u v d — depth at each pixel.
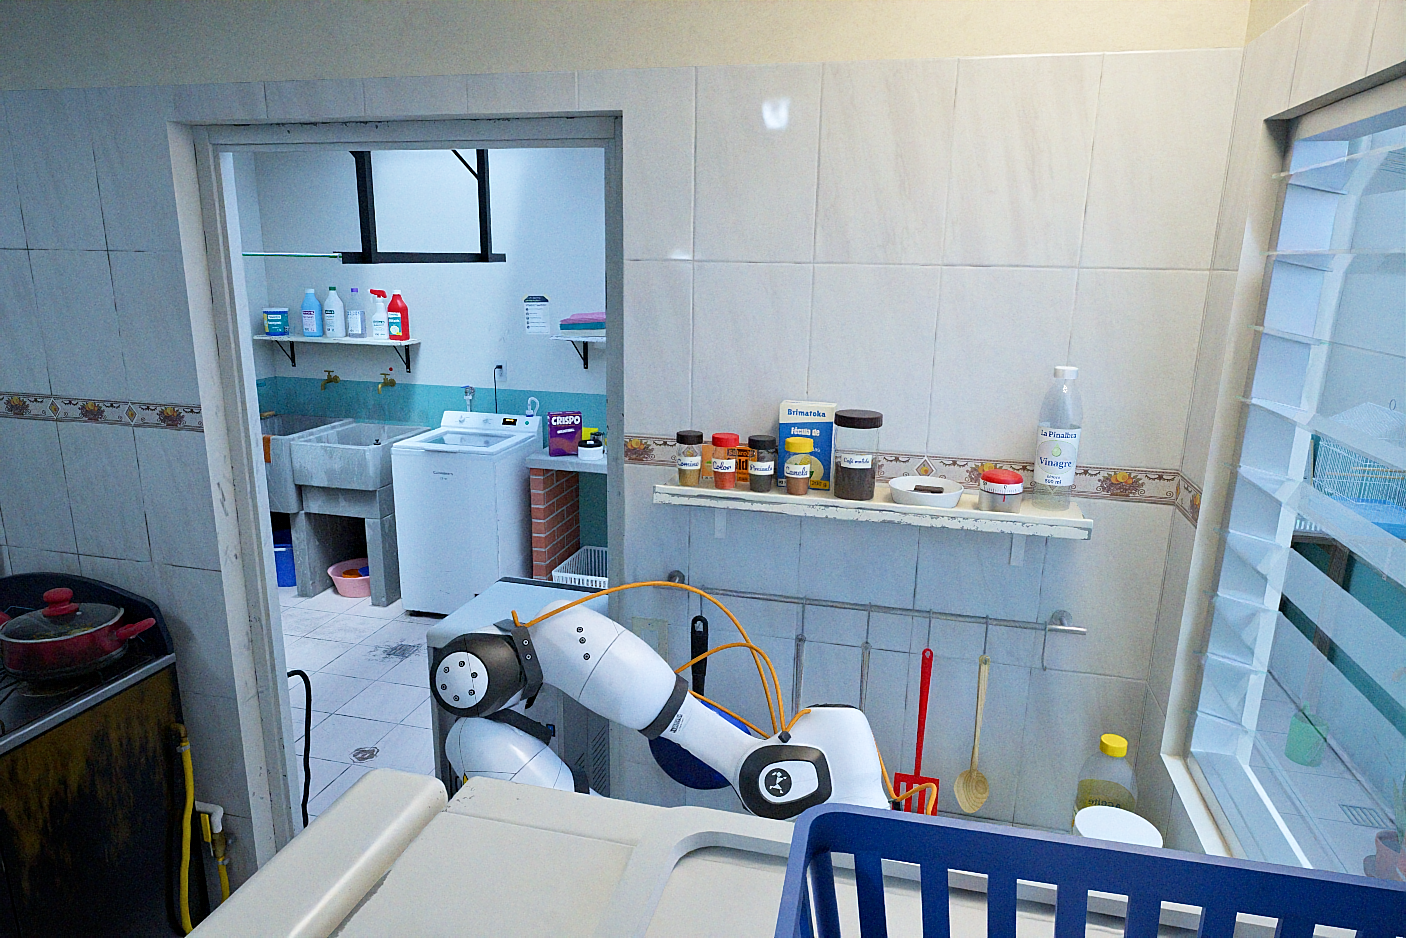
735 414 1.526
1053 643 1.482
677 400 1.545
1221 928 0.283
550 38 1.454
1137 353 1.347
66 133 1.726
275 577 1.997
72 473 1.924
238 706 1.965
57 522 1.968
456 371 4.876
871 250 1.407
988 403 1.418
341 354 5.030
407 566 4.480
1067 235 1.333
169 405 1.817
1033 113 1.306
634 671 1.100
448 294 4.780
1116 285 1.332
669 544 1.614
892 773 1.611
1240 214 1.184
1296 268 1.132
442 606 4.485
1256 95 1.159
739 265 1.464
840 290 1.434
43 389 1.889
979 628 1.508
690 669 1.663
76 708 1.692
